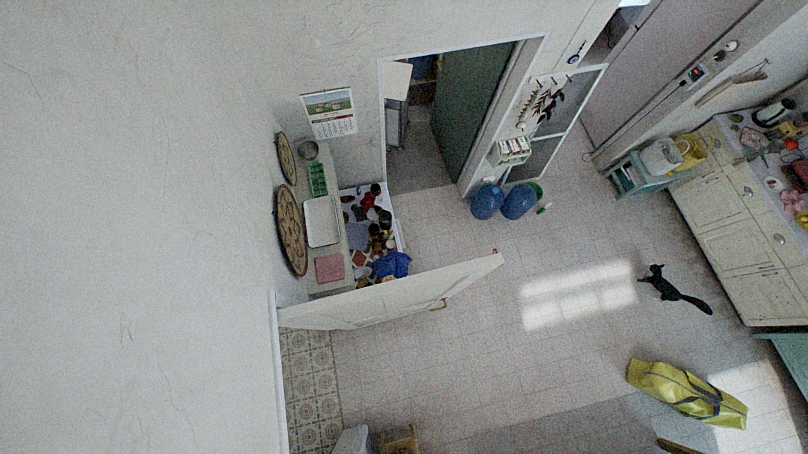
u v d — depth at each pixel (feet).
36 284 1.187
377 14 4.341
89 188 1.505
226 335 2.477
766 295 9.319
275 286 3.854
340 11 4.189
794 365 9.256
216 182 2.845
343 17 4.275
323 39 4.512
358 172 8.247
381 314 7.161
